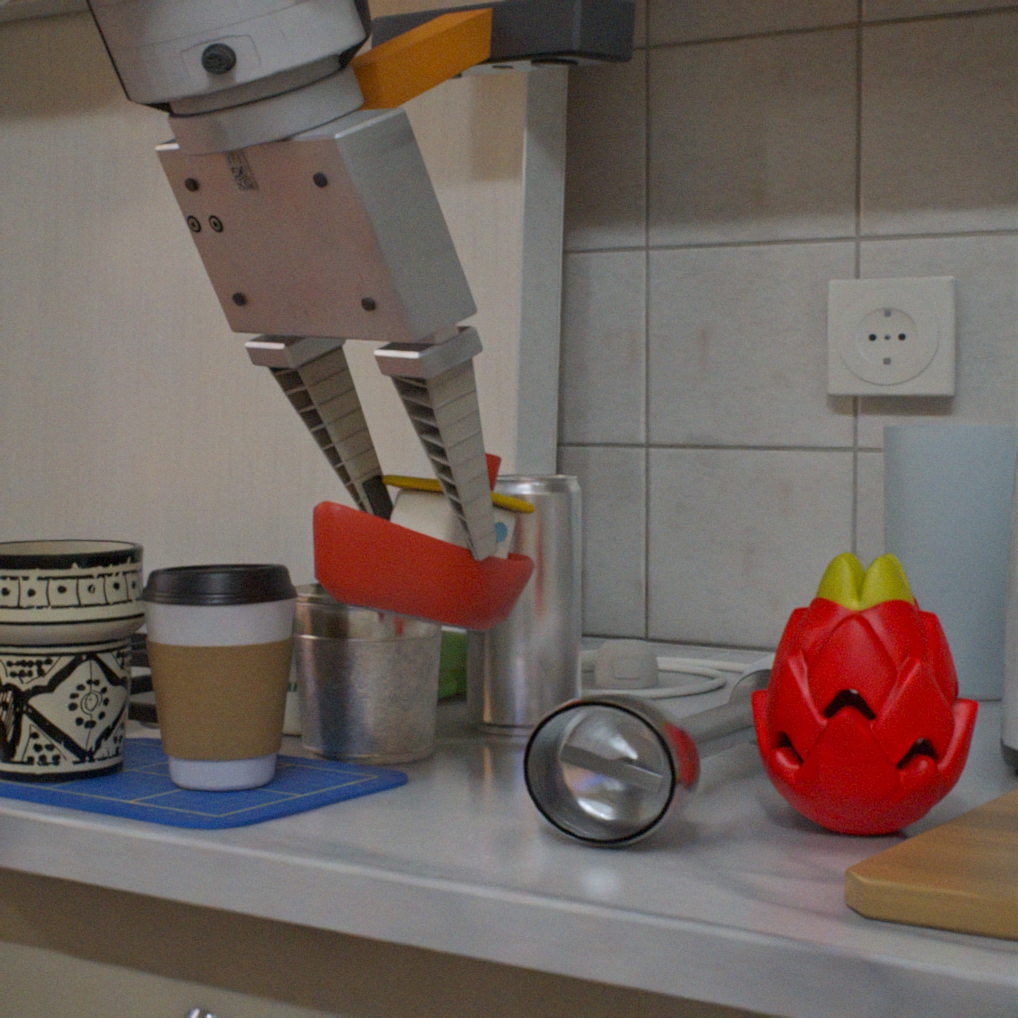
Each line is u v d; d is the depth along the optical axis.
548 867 0.748
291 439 1.470
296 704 1.019
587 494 1.405
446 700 1.135
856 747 0.766
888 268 1.268
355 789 0.879
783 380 1.314
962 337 1.244
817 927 0.665
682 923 0.672
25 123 1.619
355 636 0.935
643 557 1.384
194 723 0.865
